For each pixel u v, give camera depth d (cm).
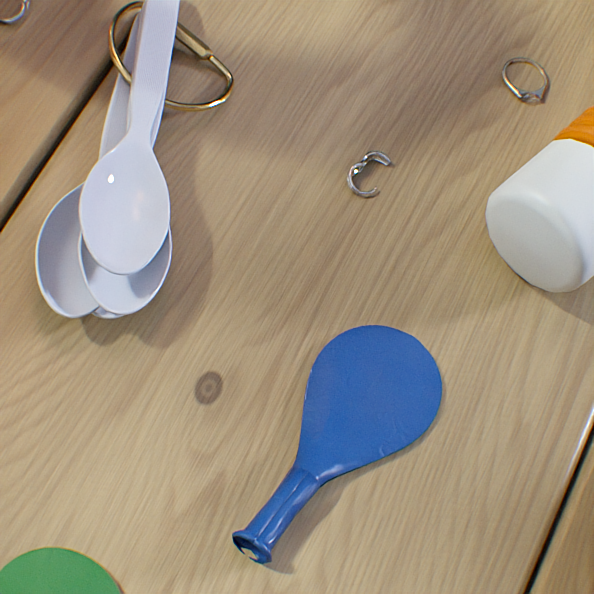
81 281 57.3
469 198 63.0
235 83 63.5
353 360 58.3
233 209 60.8
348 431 56.8
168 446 55.8
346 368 58.1
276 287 59.5
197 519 54.8
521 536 56.7
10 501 53.8
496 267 61.8
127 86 60.8
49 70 62.1
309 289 59.8
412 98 64.7
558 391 59.7
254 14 65.2
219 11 65.0
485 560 56.1
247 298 59.1
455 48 66.4
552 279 59.7
